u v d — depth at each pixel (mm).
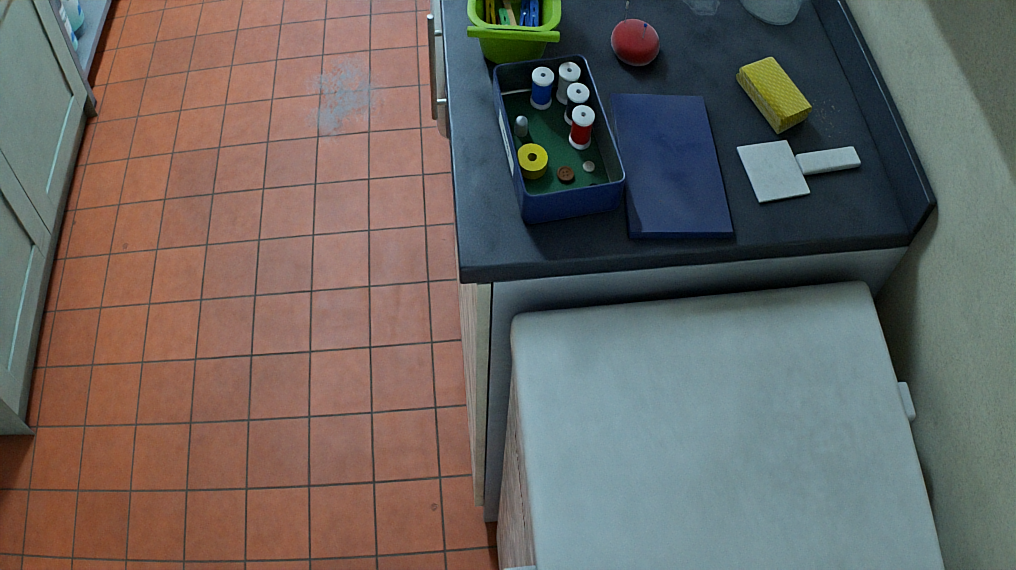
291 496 1640
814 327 898
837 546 765
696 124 968
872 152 975
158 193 2031
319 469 1673
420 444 1711
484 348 1018
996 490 747
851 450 820
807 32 1087
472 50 1036
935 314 881
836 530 774
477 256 876
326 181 2058
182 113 2176
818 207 924
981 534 771
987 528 760
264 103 2195
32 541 1538
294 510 1624
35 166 1768
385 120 2167
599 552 766
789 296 919
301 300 1880
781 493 796
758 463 813
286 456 1684
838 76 1044
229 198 2026
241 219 1993
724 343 886
